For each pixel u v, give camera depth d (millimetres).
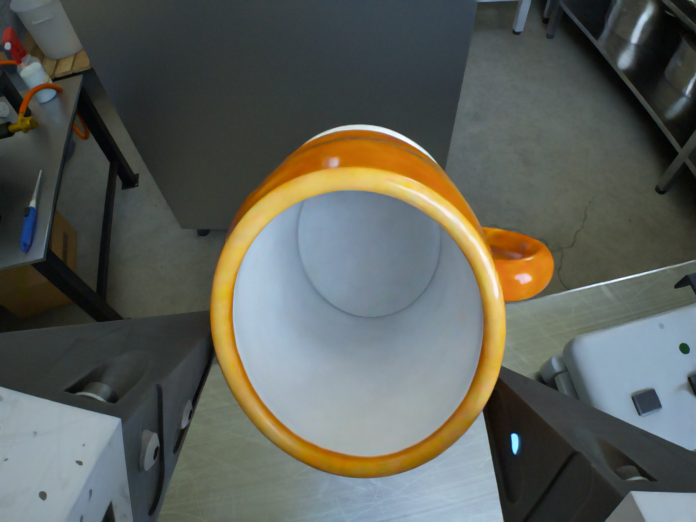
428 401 111
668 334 341
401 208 177
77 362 66
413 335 140
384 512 356
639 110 1750
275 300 130
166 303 1339
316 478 370
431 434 97
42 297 1262
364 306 186
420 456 95
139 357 76
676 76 1500
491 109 1737
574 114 1728
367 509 357
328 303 171
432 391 113
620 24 1651
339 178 80
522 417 95
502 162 1598
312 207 177
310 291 163
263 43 828
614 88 1818
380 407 117
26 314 1301
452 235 83
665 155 1624
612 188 1539
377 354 138
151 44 825
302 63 867
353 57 852
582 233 1445
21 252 903
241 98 946
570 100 1771
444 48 825
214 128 1022
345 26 794
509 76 1842
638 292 451
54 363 64
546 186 1543
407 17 773
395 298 185
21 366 60
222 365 92
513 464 95
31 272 1225
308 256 181
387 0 746
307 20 785
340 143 92
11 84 1039
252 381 97
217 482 368
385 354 137
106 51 834
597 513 64
